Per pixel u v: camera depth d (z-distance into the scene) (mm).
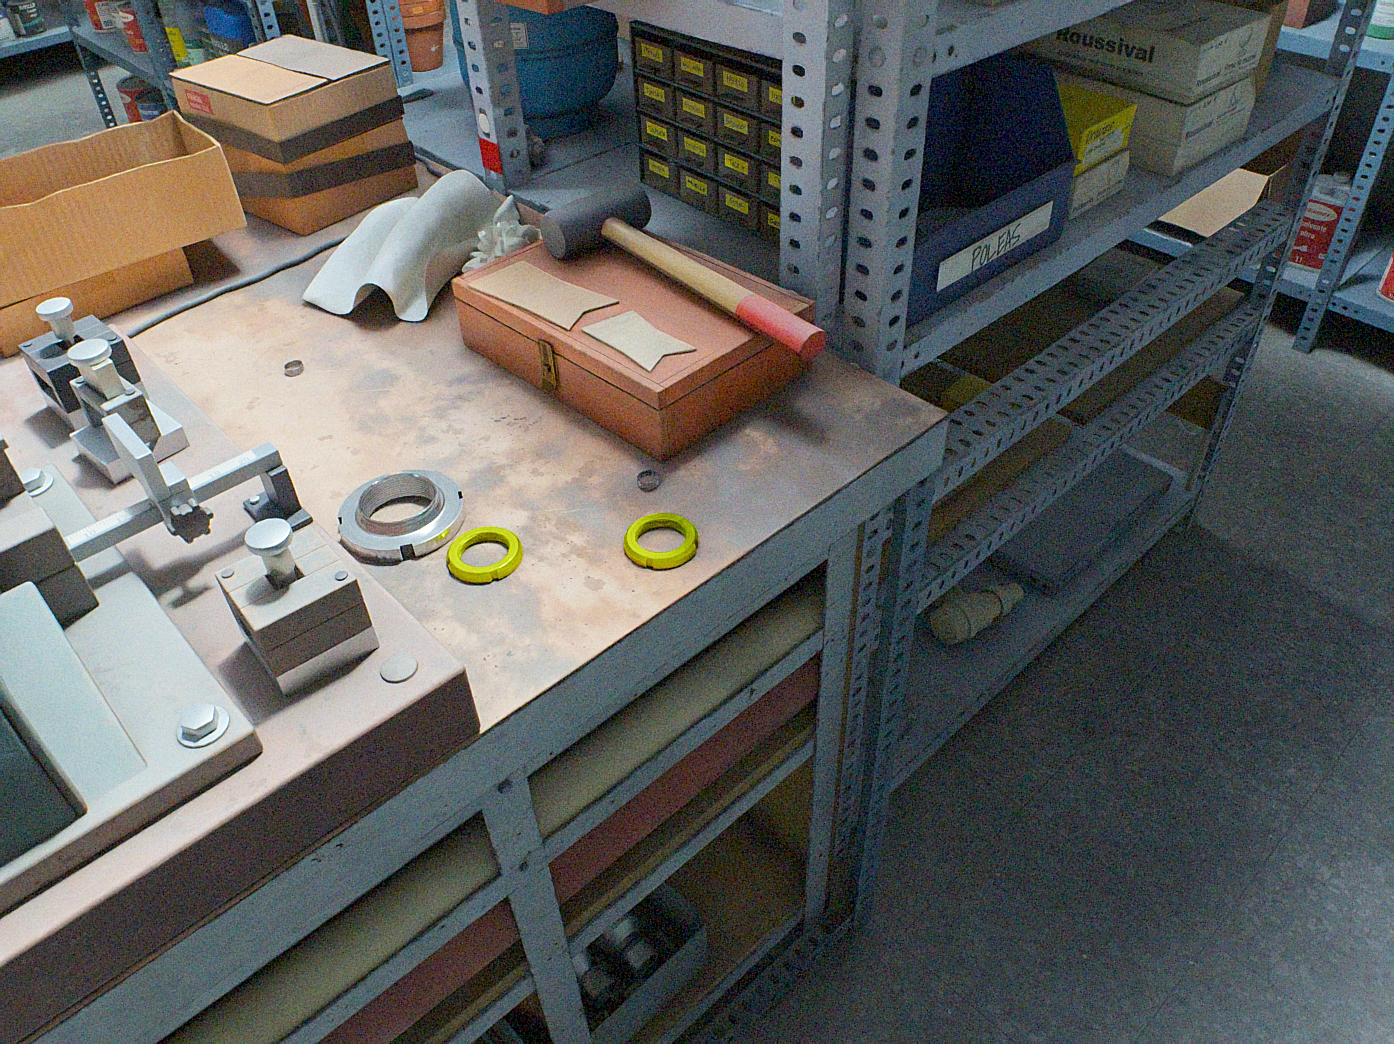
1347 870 1464
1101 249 1155
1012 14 834
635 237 930
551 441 866
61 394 772
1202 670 1753
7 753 470
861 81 795
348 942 752
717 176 1143
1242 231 1552
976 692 1608
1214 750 1629
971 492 1359
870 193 842
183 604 648
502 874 811
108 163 1106
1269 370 2426
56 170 1077
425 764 619
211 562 677
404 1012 813
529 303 898
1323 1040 1289
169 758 534
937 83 1065
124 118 4007
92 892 499
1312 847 1494
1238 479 2129
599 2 974
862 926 1423
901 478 872
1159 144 1216
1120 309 1388
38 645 543
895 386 911
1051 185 1045
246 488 735
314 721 575
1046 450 1430
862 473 822
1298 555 1954
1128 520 1859
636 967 1216
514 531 782
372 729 574
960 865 1497
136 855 514
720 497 804
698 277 880
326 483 833
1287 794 1563
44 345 786
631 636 706
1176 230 2633
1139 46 1182
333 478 838
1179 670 1755
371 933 759
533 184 1263
